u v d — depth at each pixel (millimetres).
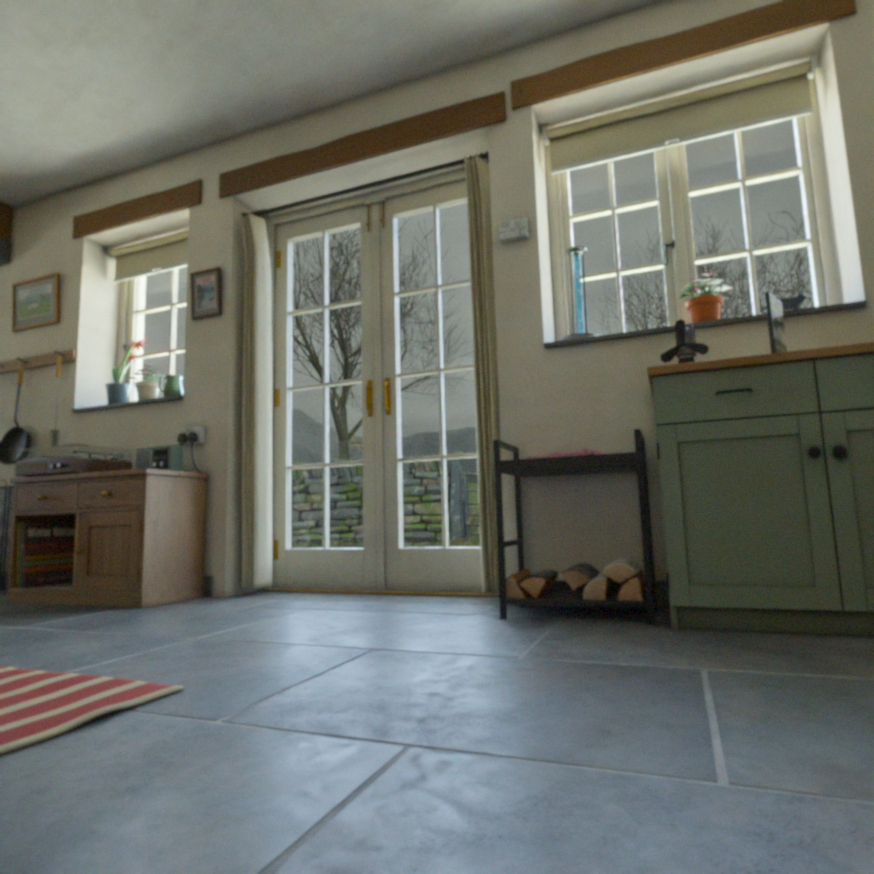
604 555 2255
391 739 956
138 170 3451
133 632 1988
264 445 3027
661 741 917
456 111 2699
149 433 3179
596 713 1054
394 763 866
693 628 1788
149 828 695
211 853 638
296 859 623
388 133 2821
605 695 1157
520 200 2550
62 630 2075
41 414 3512
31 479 2895
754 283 2438
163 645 1758
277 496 3169
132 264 3646
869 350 1659
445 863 608
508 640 1694
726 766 821
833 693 1130
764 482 1734
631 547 2222
